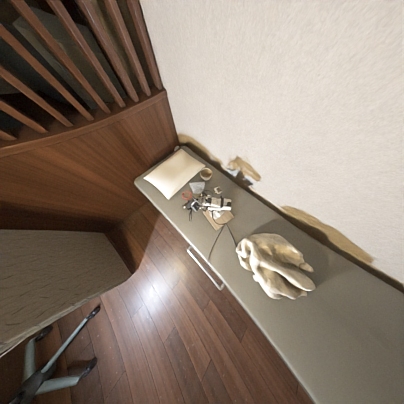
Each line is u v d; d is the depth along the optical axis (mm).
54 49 569
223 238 732
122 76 702
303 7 354
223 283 676
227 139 731
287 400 973
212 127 756
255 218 785
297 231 753
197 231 752
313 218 703
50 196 820
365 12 320
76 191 882
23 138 641
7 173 676
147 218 1448
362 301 637
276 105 467
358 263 749
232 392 971
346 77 361
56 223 959
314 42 362
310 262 686
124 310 1121
